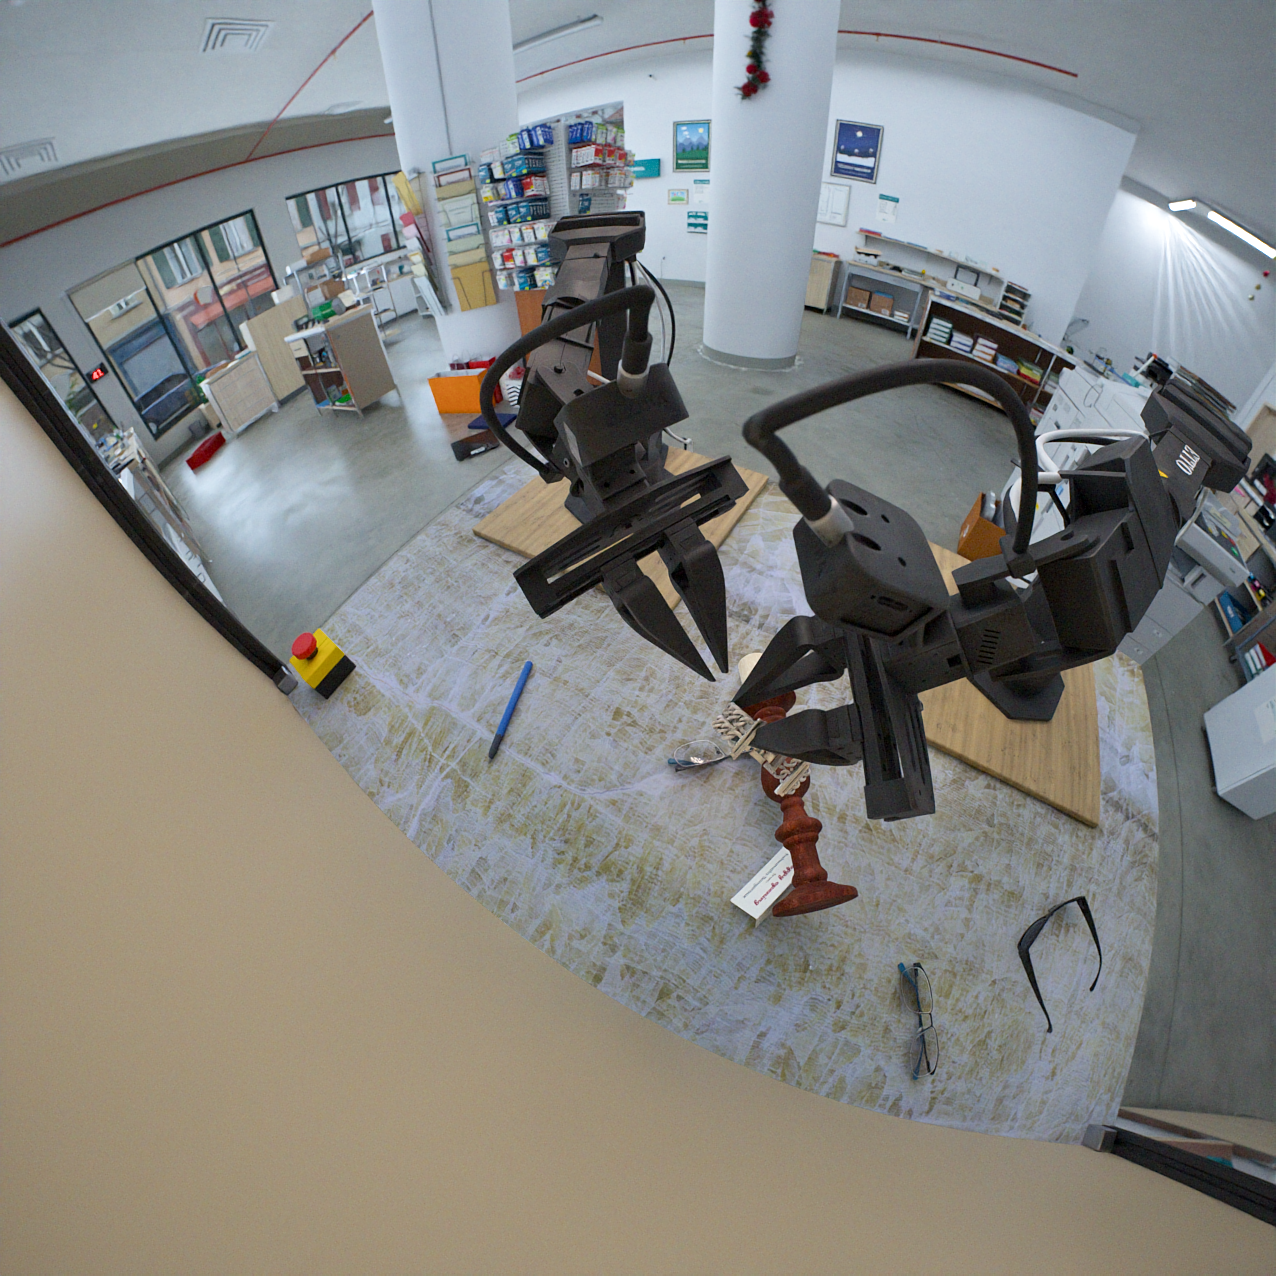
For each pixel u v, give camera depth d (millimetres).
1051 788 405
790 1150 137
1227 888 717
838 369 3312
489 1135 77
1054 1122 173
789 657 230
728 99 1406
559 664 533
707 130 3458
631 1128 120
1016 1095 210
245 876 111
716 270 2617
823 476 2167
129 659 127
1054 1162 114
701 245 5156
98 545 146
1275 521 1151
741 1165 112
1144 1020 570
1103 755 435
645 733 480
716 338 3087
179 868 77
